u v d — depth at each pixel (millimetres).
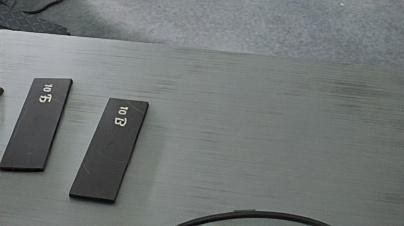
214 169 499
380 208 466
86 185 482
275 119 542
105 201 475
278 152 512
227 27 2167
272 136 526
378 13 2221
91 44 631
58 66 604
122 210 469
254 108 553
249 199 475
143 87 578
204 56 612
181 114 549
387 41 2091
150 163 505
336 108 551
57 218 464
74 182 485
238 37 2120
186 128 535
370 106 552
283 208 468
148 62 606
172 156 511
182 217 463
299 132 529
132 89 576
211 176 493
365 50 2054
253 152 512
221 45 2087
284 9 2248
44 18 2233
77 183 484
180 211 467
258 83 579
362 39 2101
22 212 469
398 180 486
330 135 526
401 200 471
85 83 584
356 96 563
